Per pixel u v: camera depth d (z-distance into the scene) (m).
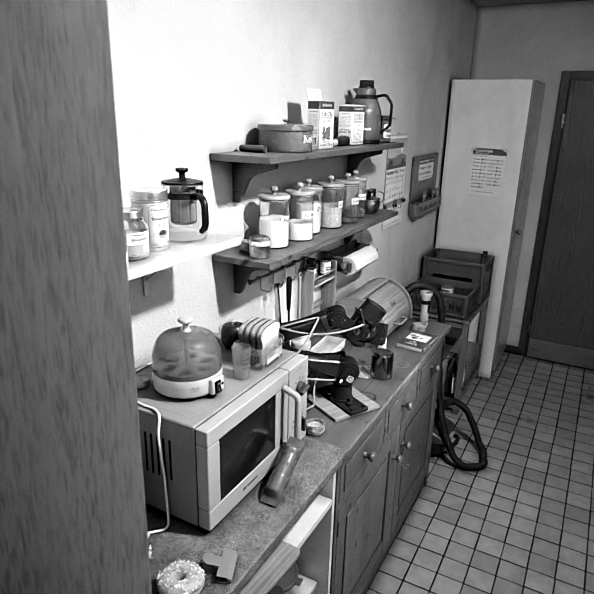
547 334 4.235
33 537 0.292
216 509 1.203
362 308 1.736
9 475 0.272
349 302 2.359
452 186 3.752
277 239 1.733
